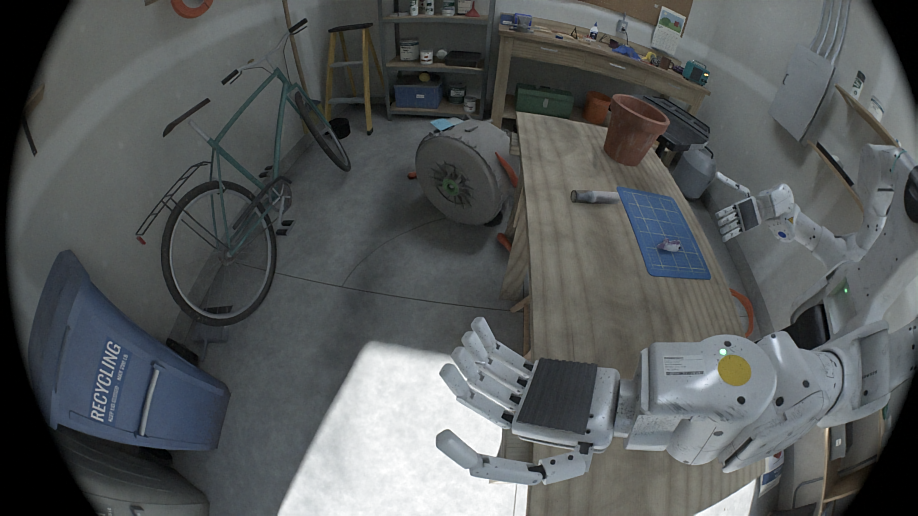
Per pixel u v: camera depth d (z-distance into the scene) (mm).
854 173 413
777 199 405
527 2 1726
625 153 750
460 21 1629
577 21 1781
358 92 2501
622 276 510
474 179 1252
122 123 436
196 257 1036
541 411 192
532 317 449
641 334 428
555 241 558
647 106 730
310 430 812
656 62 1511
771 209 417
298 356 1006
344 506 633
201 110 903
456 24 1942
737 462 93
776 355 120
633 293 484
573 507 247
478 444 859
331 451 774
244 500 518
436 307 1230
